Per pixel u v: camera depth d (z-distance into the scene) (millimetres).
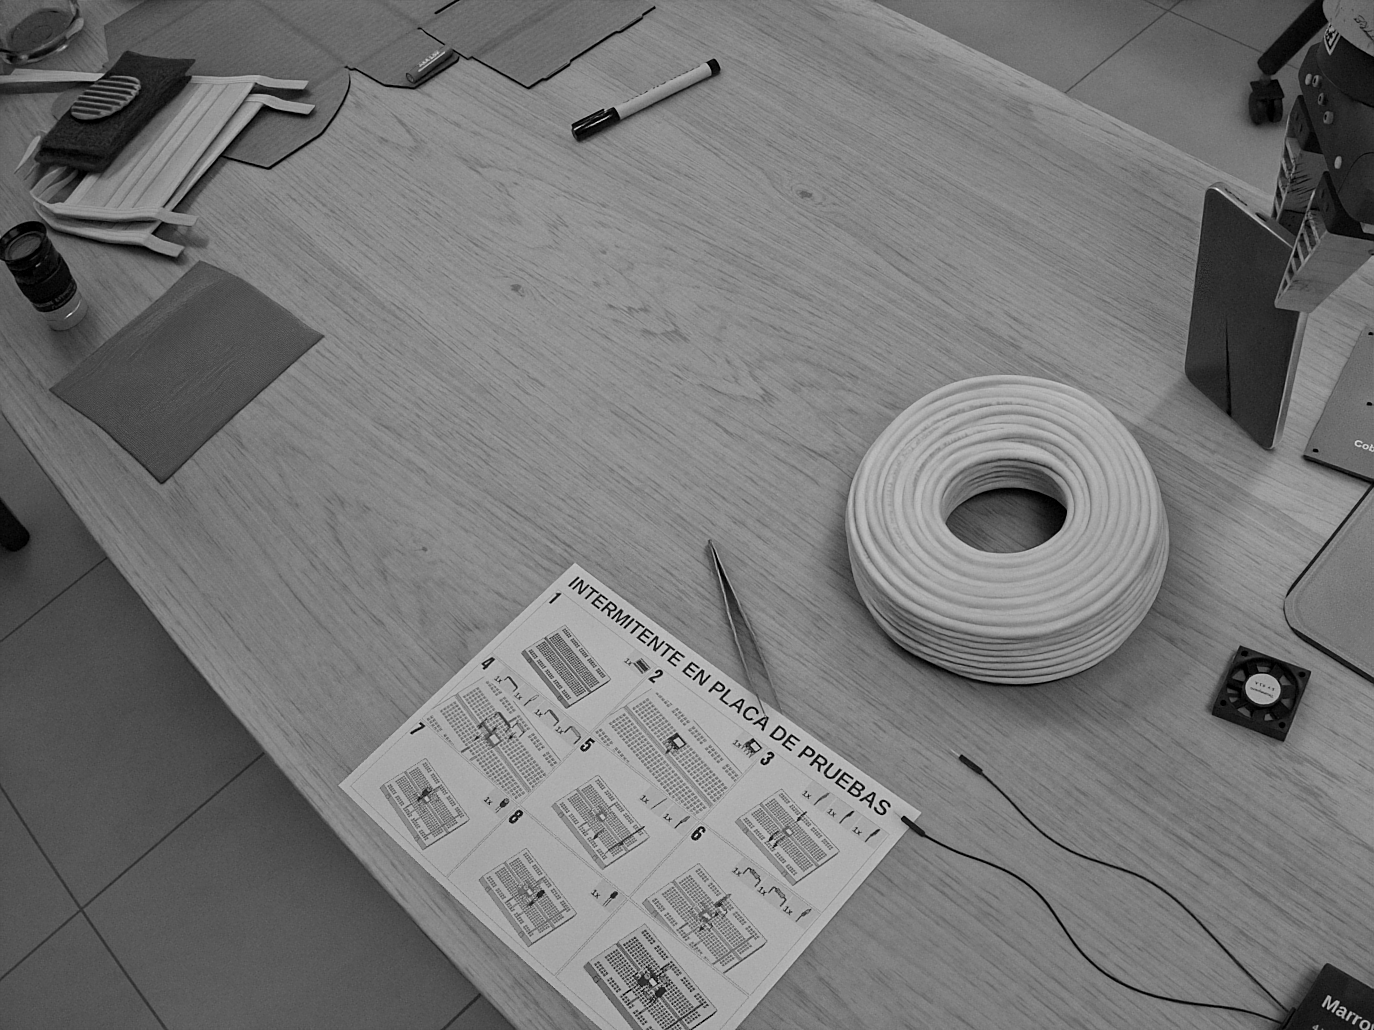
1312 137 731
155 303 964
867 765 730
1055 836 702
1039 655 740
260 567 814
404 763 729
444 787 720
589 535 830
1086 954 660
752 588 805
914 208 1011
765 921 673
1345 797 711
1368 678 754
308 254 995
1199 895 678
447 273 978
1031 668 743
